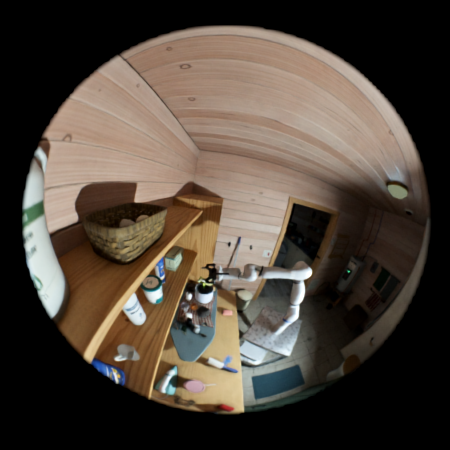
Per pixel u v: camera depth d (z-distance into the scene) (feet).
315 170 3.672
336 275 6.411
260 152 3.629
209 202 3.097
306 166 3.629
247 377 1.597
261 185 4.812
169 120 1.683
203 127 2.360
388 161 0.664
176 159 2.656
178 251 2.609
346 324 3.080
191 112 1.671
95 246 0.579
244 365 2.280
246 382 1.314
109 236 0.537
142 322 1.001
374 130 0.443
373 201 3.432
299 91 0.690
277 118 1.506
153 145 1.581
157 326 1.068
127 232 0.628
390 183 1.070
